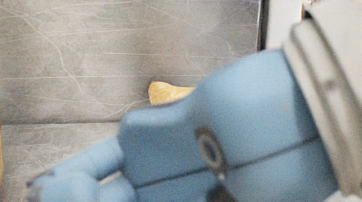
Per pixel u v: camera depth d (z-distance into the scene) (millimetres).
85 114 573
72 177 136
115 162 175
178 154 161
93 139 509
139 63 570
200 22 572
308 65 119
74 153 469
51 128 535
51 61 544
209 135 143
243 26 586
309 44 121
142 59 569
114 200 175
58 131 527
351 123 111
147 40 563
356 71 109
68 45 543
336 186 132
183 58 581
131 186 180
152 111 165
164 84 516
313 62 117
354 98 111
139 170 175
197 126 149
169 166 165
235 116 129
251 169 129
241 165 131
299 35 126
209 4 567
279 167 126
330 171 125
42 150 471
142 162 173
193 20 569
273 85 125
